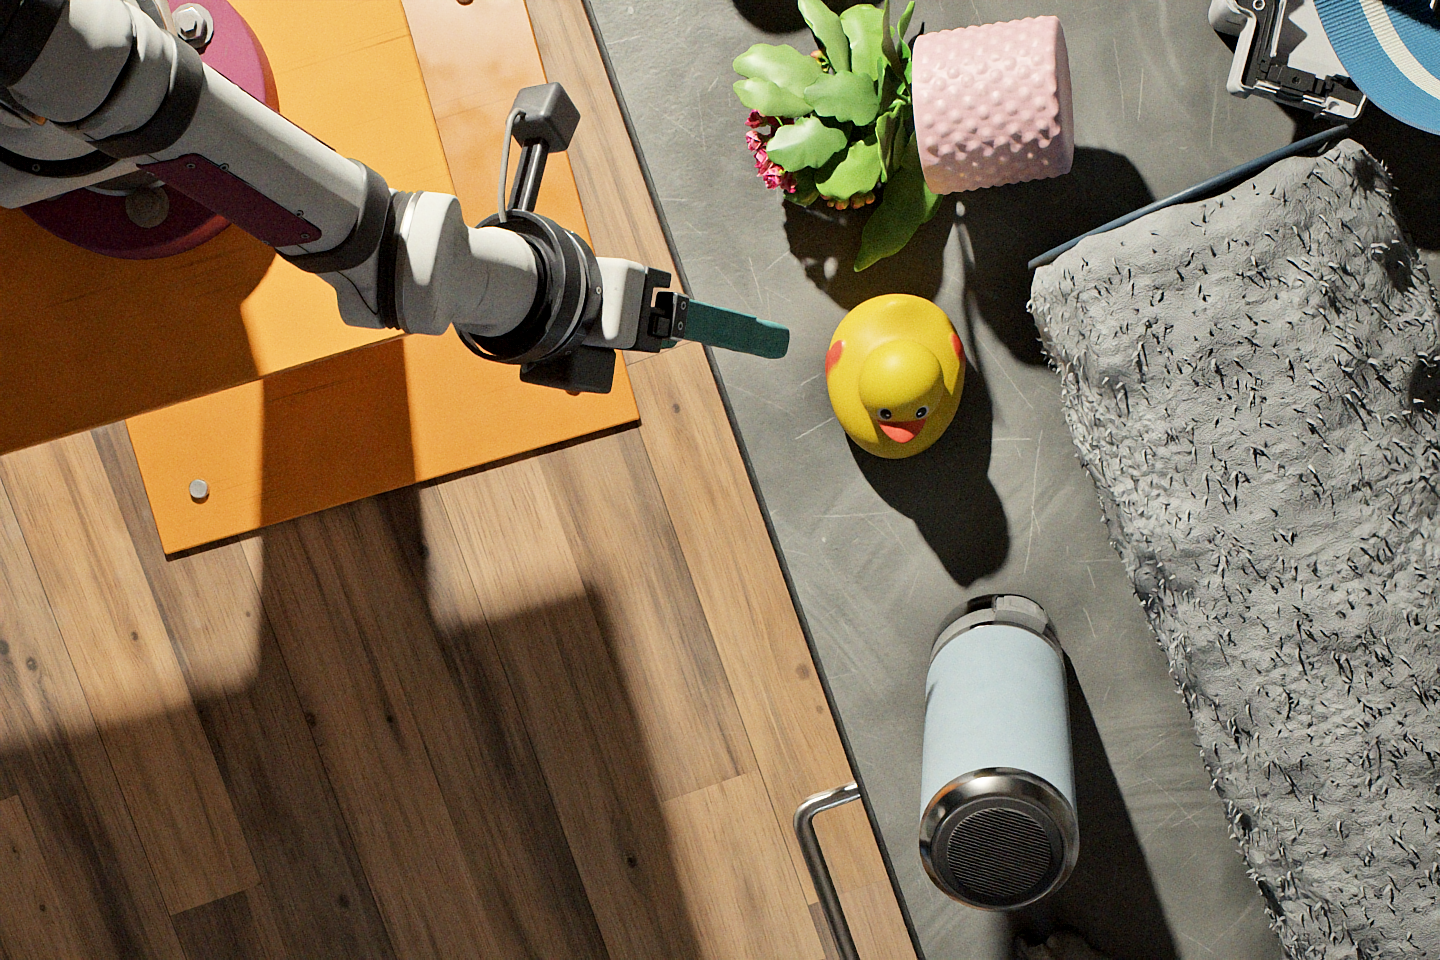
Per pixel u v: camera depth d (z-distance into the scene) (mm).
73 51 856
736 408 1416
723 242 1403
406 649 2218
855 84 1317
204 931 2274
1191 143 1372
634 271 1094
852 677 1433
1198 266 1200
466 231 1035
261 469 2193
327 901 2260
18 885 2283
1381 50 1060
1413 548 1212
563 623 2202
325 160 958
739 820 2215
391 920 2257
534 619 2204
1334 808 1249
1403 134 1362
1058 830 1192
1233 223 1193
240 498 2198
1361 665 1223
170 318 1430
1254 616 1240
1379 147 1364
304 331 1424
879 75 1278
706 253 1404
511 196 1091
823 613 1429
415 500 2198
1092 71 1371
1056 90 1262
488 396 2165
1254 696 1254
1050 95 1262
